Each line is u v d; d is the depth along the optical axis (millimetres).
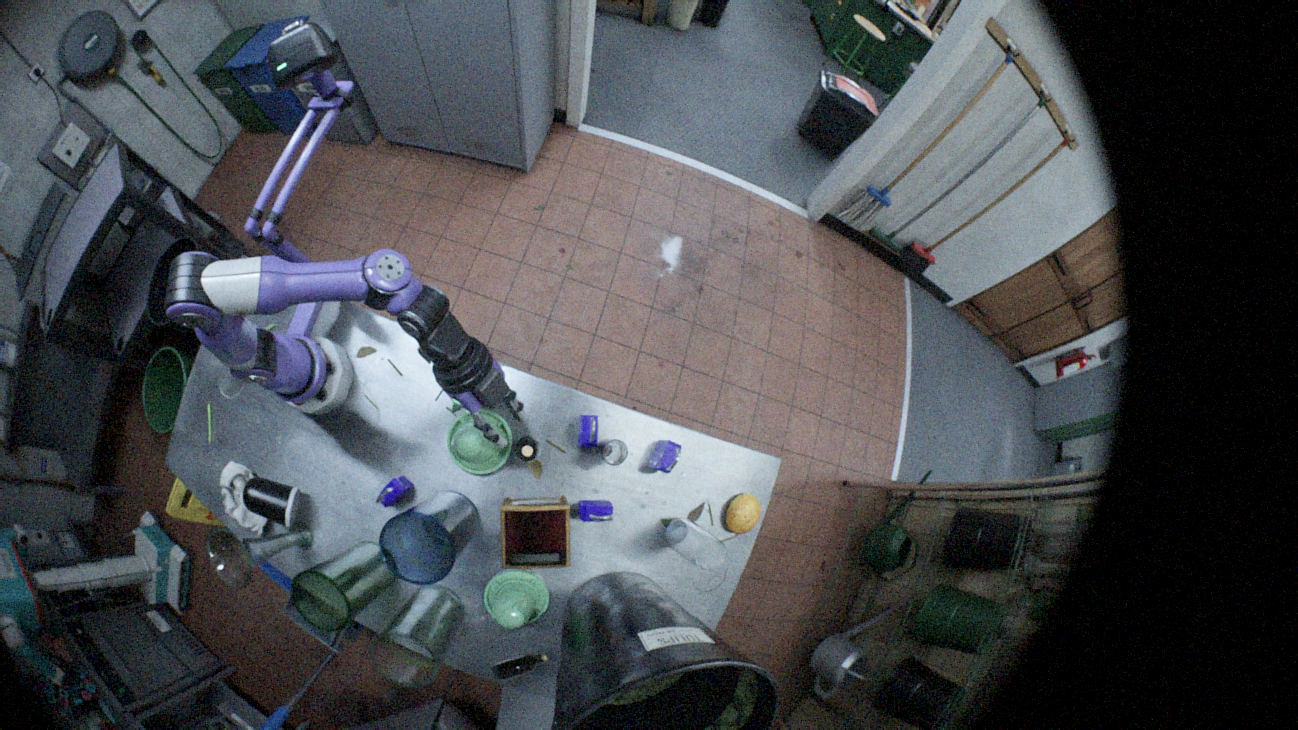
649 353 1503
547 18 1191
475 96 1381
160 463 1471
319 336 656
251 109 1831
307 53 336
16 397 768
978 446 1068
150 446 1504
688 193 1716
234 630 1170
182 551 1229
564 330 1557
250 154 2073
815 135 1740
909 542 782
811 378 1400
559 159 1817
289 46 326
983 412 1126
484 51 1135
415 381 665
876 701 349
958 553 442
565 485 595
